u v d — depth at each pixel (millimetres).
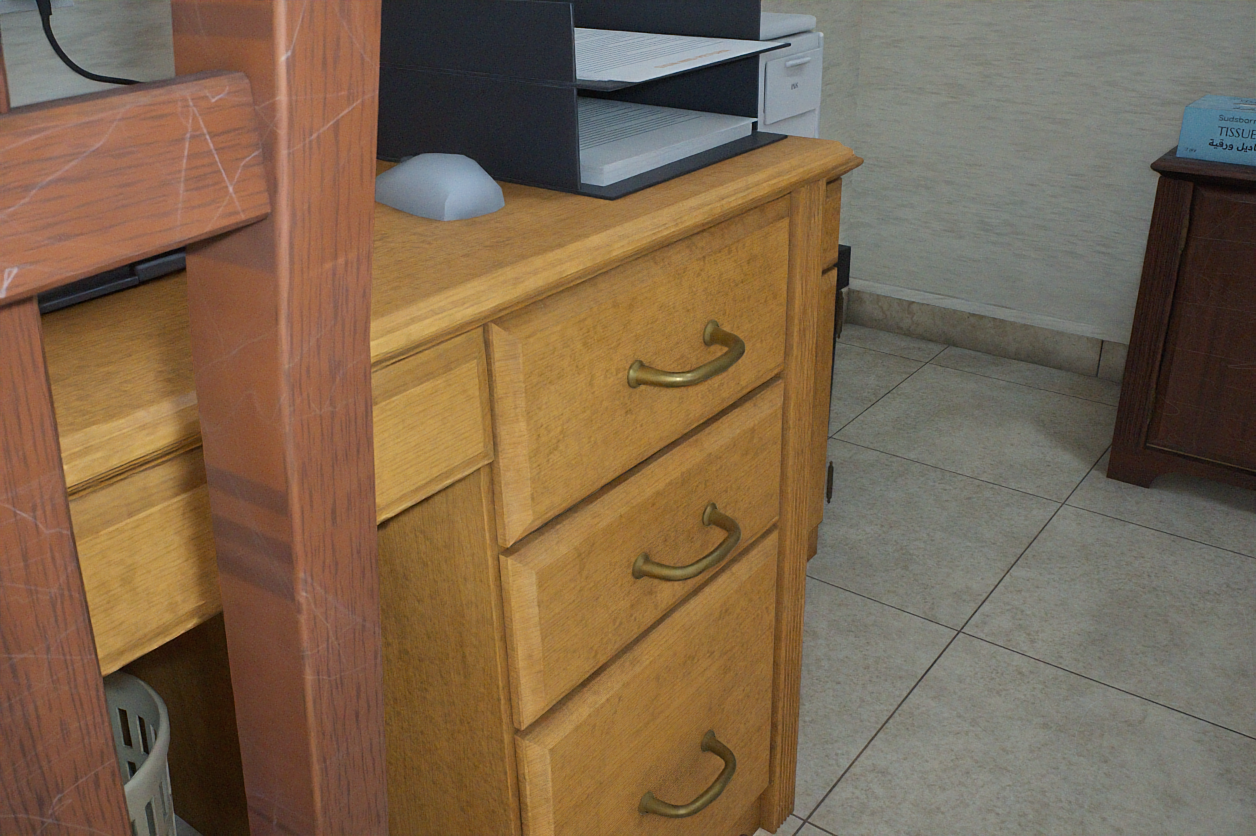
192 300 304
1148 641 1546
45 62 1094
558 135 807
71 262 230
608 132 926
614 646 882
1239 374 1763
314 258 286
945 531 1812
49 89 1104
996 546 1769
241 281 289
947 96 2333
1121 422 1905
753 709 1122
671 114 988
